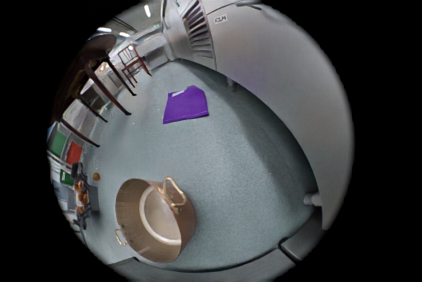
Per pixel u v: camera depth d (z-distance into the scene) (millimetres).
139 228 174
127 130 503
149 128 435
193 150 317
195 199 241
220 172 263
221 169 267
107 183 344
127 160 376
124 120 599
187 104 441
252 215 180
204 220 205
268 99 161
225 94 424
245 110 348
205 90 478
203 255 139
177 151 330
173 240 178
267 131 283
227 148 293
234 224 181
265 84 144
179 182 276
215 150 299
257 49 94
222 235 171
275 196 184
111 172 373
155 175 305
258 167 240
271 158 240
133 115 576
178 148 335
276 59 76
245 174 242
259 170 235
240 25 64
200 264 115
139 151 380
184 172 288
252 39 81
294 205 142
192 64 874
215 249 147
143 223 208
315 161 75
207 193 243
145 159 349
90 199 224
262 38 61
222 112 369
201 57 356
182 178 280
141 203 253
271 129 282
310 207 100
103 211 253
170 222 213
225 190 236
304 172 174
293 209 136
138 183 219
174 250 125
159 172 307
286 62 62
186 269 100
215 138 320
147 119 482
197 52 379
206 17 91
